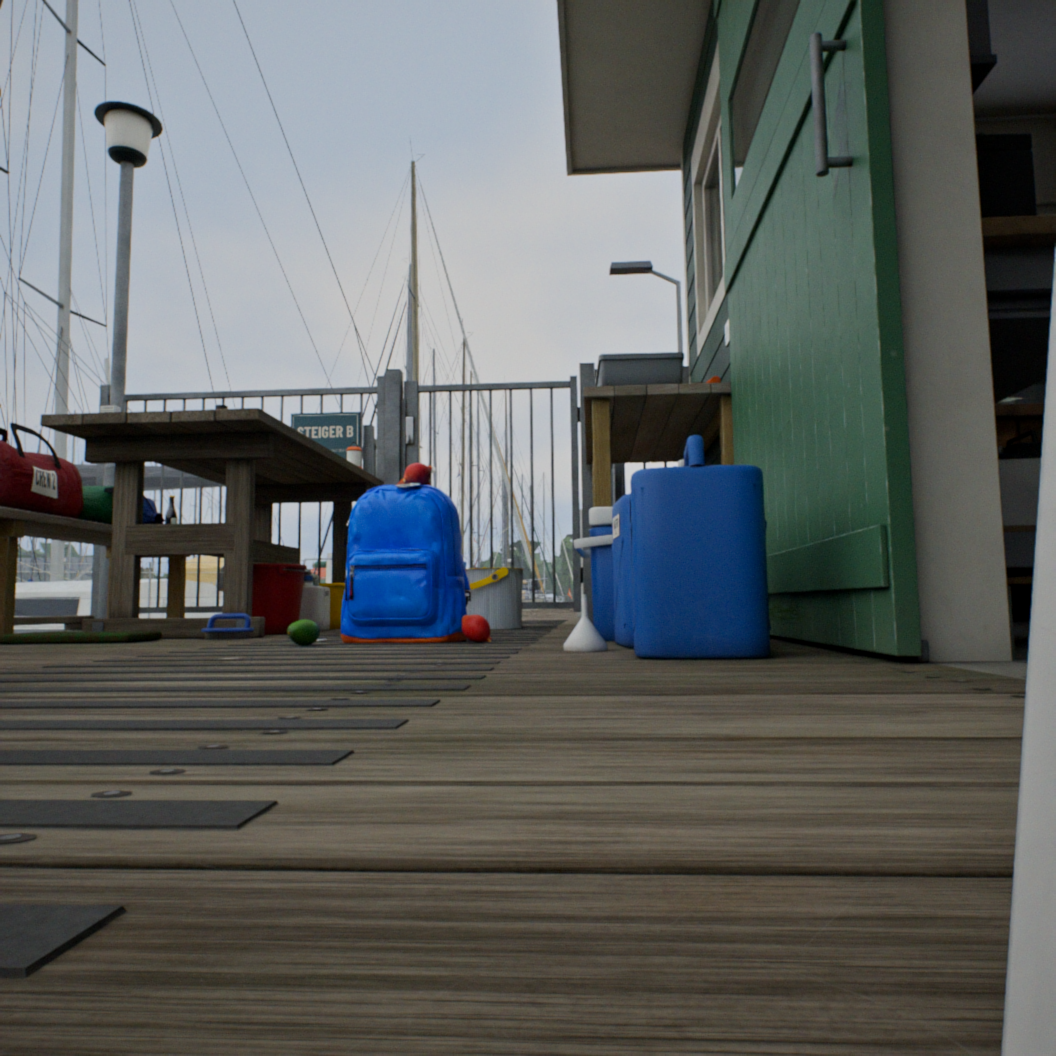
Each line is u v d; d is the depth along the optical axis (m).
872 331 1.301
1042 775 0.080
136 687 0.984
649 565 1.415
